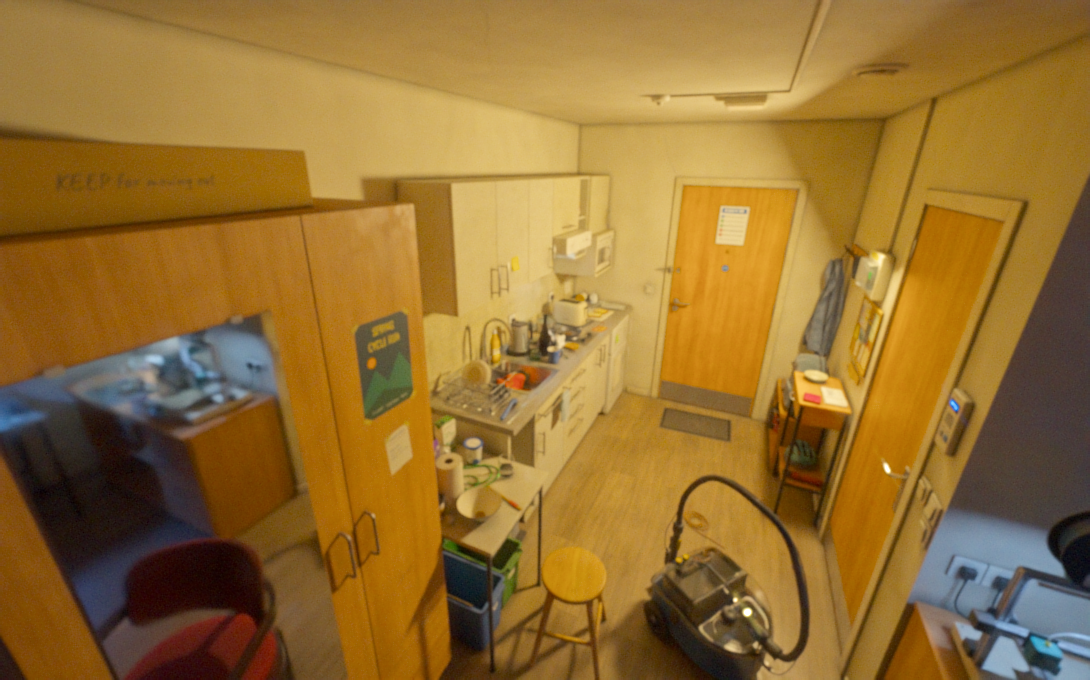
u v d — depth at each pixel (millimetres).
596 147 3950
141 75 1187
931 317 1811
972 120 1753
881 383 2251
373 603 1454
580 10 1046
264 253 936
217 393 892
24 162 660
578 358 3105
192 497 881
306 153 1649
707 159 3618
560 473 3359
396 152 2050
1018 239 1311
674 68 1645
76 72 1076
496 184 2288
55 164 692
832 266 3356
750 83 1910
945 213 1857
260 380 970
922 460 1625
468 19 1127
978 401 1365
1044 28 1114
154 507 823
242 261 898
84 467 721
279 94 1524
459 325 2733
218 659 988
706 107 2702
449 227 2031
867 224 3077
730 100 2251
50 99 1045
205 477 897
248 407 955
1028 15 1025
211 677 980
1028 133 1357
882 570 1809
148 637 850
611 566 2588
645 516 2962
